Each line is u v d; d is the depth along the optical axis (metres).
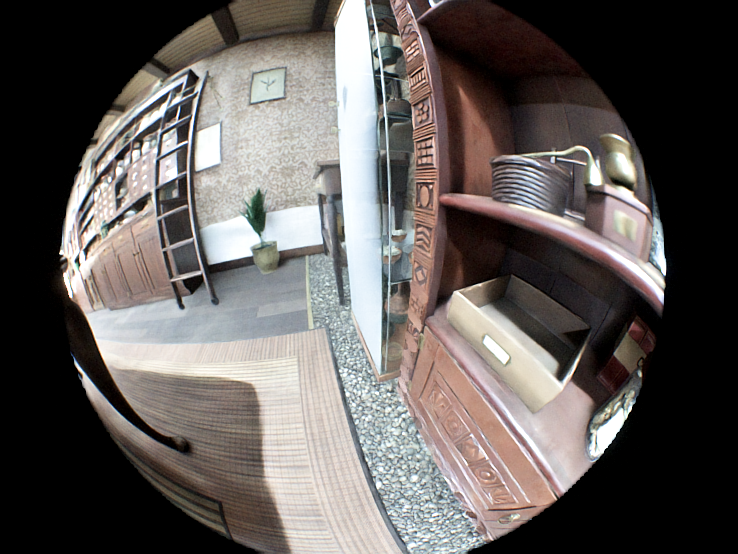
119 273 0.735
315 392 0.587
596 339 0.145
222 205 1.426
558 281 0.267
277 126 1.268
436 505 0.169
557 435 0.069
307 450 0.374
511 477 0.079
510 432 0.128
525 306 0.311
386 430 0.455
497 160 0.167
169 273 0.897
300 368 0.688
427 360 0.361
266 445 0.363
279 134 1.313
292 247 1.837
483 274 0.426
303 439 0.410
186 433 0.276
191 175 0.779
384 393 0.586
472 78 0.195
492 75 0.188
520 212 0.132
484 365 0.229
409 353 0.440
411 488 0.249
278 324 0.951
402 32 0.127
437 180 0.242
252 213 1.333
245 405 0.491
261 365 0.684
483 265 0.412
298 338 0.851
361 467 0.328
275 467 0.295
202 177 1.226
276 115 1.209
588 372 0.117
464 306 0.282
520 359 0.169
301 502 0.193
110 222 0.638
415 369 0.425
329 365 0.707
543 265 0.308
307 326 0.939
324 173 0.763
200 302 1.129
